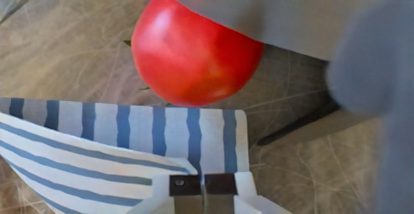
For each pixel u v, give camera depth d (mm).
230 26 215
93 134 394
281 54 417
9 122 301
